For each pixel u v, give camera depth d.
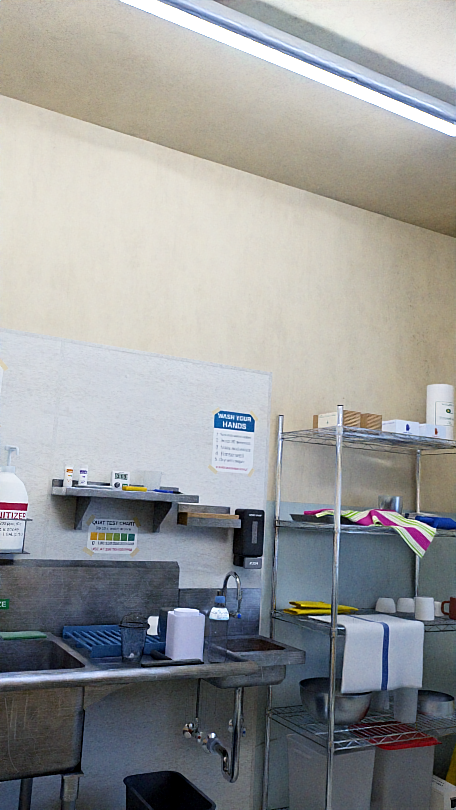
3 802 2.396
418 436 2.870
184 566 2.809
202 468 2.895
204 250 3.015
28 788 2.336
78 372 2.687
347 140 2.849
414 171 3.072
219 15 2.112
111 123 2.821
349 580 3.191
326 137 2.835
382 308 3.465
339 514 2.636
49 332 2.653
